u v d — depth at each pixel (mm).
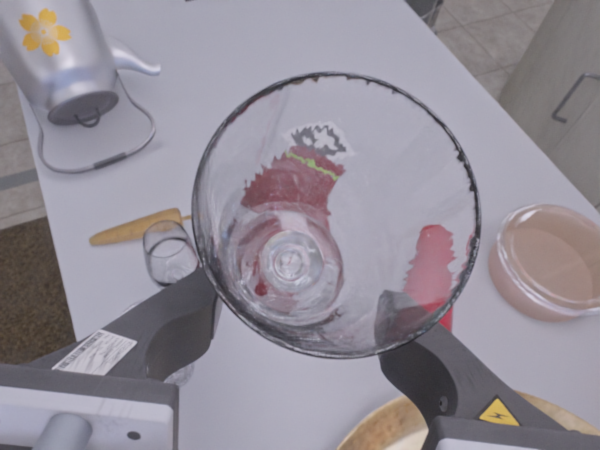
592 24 1134
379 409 474
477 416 120
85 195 638
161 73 773
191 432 494
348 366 542
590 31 1131
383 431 487
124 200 638
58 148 677
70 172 639
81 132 695
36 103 636
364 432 471
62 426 92
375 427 478
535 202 688
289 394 521
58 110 633
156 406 98
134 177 660
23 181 1597
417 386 149
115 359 120
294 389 524
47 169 656
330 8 900
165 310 141
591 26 1136
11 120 1733
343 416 513
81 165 664
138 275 582
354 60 825
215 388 519
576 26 1249
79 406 96
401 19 898
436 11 1969
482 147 738
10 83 1830
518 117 1508
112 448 100
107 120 711
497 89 2019
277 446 493
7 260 1434
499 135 755
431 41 869
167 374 147
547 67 1382
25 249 1458
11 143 1678
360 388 530
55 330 1333
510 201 686
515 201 686
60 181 647
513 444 102
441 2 1933
